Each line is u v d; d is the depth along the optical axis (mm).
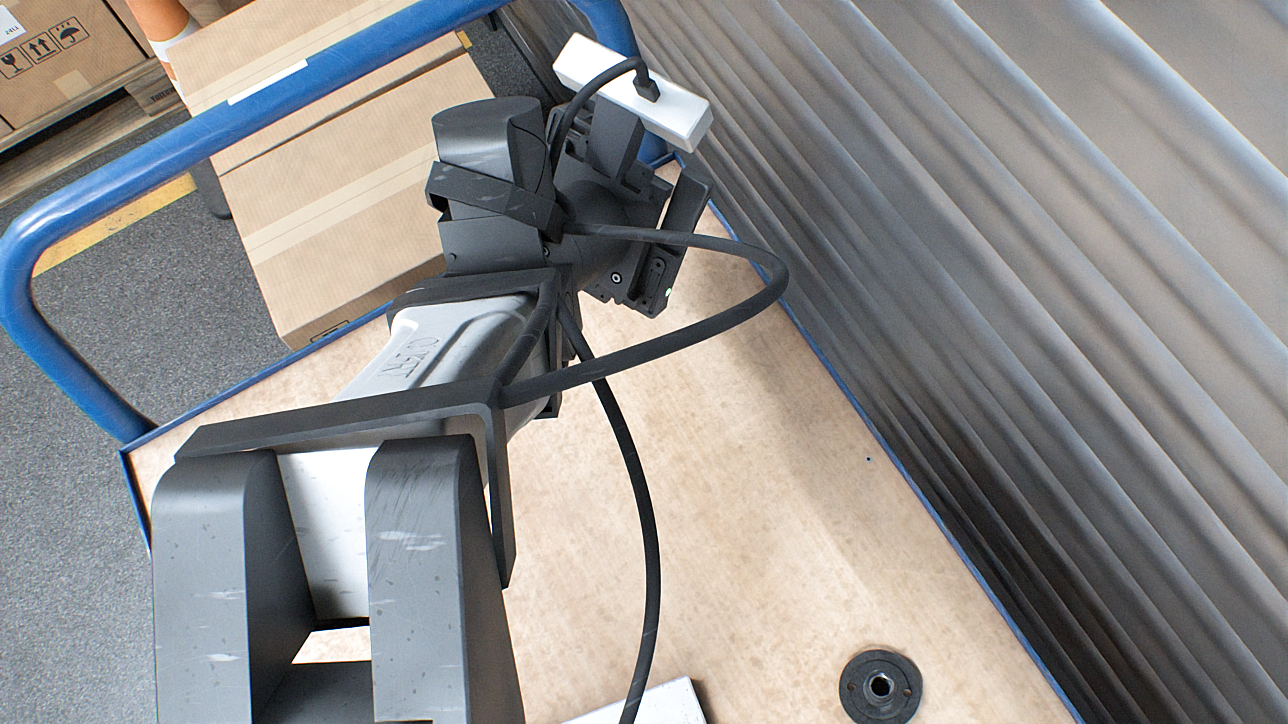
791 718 661
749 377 768
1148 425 595
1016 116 562
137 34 1945
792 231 1034
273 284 1331
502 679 305
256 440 302
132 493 787
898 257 818
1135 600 726
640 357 333
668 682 670
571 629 705
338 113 1450
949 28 578
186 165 690
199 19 1988
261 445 302
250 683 278
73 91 1969
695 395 767
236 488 286
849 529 709
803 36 774
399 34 697
